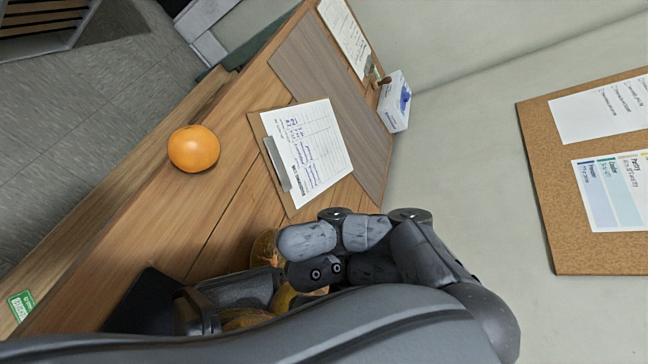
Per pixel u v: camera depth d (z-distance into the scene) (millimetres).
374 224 84
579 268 576
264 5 1262
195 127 412
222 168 502
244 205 524
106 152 1113
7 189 887
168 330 381
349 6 1084
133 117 1215
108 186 909
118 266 356
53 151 990
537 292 599
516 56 1136
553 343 534
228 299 380
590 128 758
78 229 830
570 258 596
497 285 648
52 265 773
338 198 770
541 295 592
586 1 957
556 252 616
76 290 321
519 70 1077
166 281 390
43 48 1013
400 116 1082
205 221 458
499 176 828
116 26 1233
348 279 96
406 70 1301
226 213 491
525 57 1107
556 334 540
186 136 396
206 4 1311
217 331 207
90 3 902
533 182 760
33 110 970
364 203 877
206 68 1557
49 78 1020
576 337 523
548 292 589
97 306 332
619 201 614
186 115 1169
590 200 646
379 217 86
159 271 386
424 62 1252
